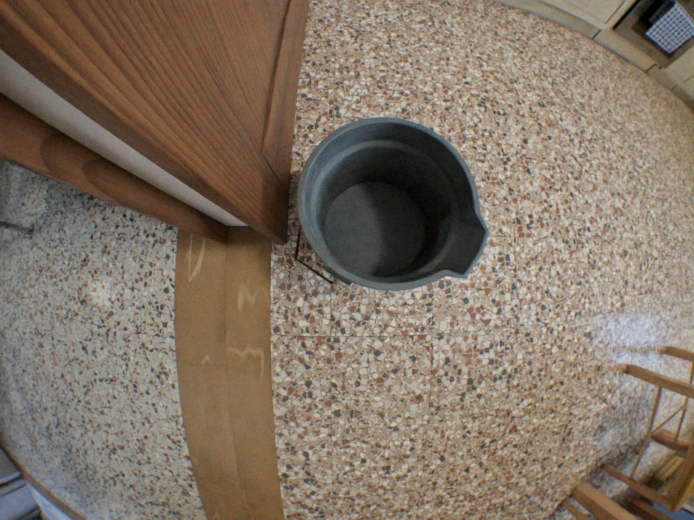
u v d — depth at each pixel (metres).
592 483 0.552
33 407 0.581
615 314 0.649
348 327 0.654
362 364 0.642
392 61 0.760
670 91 0.834
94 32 0.081
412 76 0.751
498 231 0.686
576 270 0.670
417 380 0.635
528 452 0.595
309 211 0.486
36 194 0.712
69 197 0.705
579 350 0.637
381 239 0.676
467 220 0.460
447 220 0.519
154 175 0.334
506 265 0.673
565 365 0.632
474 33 0.790
